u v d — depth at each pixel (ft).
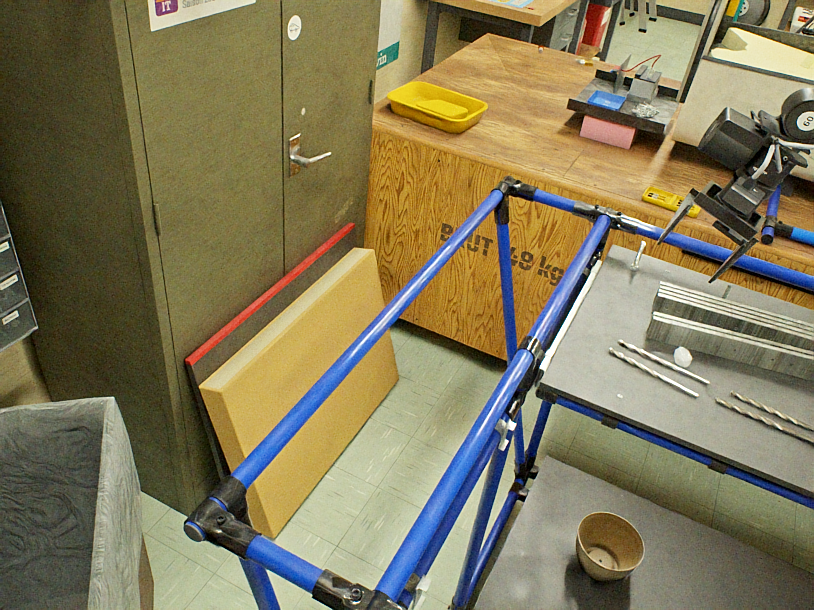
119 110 3.969
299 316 6.132
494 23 10.210
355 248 7.149
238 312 5.810
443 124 6.962
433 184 7.046
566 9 11.129
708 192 3.575
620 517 5.735
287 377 6.037
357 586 2.510
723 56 6.323
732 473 3.584
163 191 4.461
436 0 10.233
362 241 7.604
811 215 6.368
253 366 5.619
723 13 7.086
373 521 6.473
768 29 7.100
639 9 19.998
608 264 4.841
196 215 4.850
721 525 6.820
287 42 5.073
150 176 4.306
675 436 3.614
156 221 4.476
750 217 3.534
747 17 20.539
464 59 8.811
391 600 2.485
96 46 3.792
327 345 6.524
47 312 5.549
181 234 4.777
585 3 12.551
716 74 6.198
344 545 6.249
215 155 4.804
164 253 4.687
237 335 5.754
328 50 5.607
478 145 6.848
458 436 7.394
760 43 6.913
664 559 5.868
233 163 5.020
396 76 10.856
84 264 4.950
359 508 6.570
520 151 6.836
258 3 4.641
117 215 4.482
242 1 4.491
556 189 6.457
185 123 4.420
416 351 8.390
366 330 3.639
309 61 5.417
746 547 6.042
